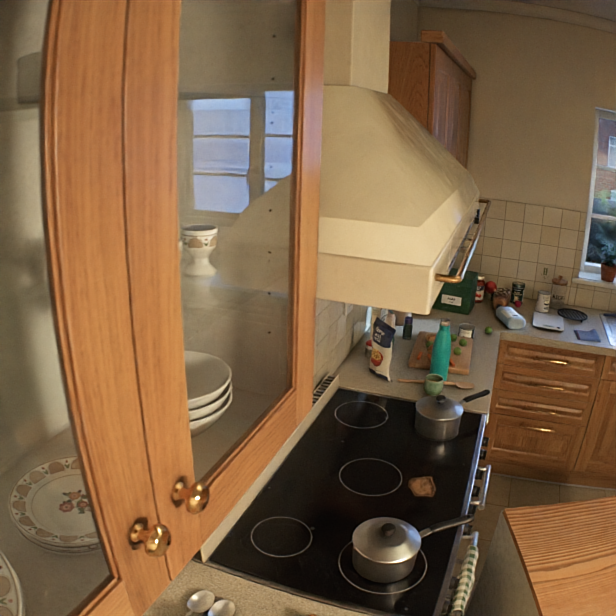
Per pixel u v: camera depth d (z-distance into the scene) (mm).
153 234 436
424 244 805
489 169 2979
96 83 338
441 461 1605
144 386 453
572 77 2629
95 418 395
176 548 532
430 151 1296
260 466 727
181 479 530
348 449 1666
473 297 2878
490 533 2487
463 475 1534
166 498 506
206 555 1193
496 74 2792
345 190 886
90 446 391
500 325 2690
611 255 2858
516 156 2898
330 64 1071
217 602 1050
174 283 476
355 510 1392
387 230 825
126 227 404
